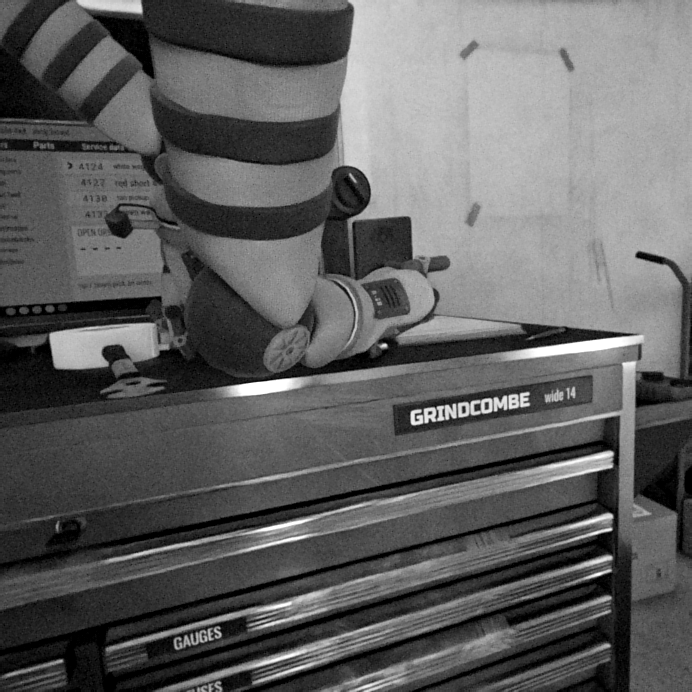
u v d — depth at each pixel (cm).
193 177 18.6
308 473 52.7
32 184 95.3
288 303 23.3
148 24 15.6
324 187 21.0
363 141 158.4
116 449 46.3
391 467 59.8
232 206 18.8
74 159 97.1
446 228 171.6
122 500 47.0
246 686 54.3
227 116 16.5
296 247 21.1
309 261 23.1
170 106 16.6
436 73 164.0
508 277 182.1
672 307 210.7
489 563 63.4
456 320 88.6
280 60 15.2
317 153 18.5
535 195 181.9
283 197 19.2
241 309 23.9
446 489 60.0
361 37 154.5
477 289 178.3
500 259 180.1
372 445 55.0
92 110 42.8
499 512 66.9
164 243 55.0
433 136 166.1
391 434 55.6
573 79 181.7
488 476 62.2
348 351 33.1
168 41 15.3
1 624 48.5
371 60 156.3
